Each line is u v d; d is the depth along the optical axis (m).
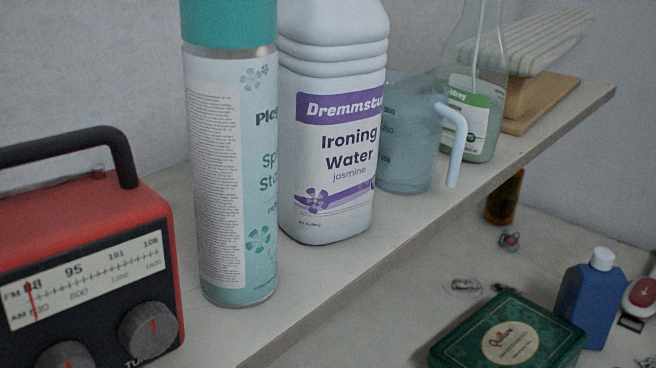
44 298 0.273
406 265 1.067
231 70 0.315
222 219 0.362
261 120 0.339
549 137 0.709
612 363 0.866
